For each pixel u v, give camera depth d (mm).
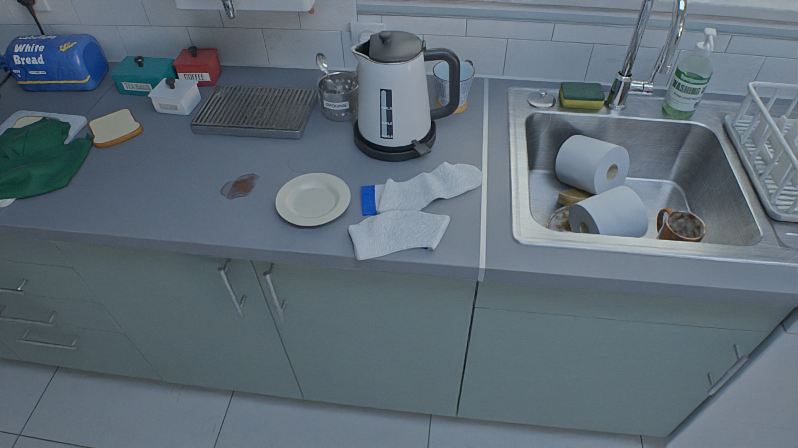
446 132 1143
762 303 868
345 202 978
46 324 1283
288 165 1078
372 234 926
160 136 1155
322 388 1442
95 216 988
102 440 1589
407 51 952
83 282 1181
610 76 1249
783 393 1140
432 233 929
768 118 982
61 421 1630
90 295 1221
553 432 1590
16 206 1012
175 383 1720
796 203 918
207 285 1117
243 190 1028
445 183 1021
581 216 1073
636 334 1054
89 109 1236
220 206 1000
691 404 1256
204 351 1365
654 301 965
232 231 956
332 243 932
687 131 1173
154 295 1179
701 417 1273
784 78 1187
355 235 920
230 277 1082
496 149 1101
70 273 1157
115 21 1299
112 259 1090
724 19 1117
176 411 1654
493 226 953
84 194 1031
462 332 1128
